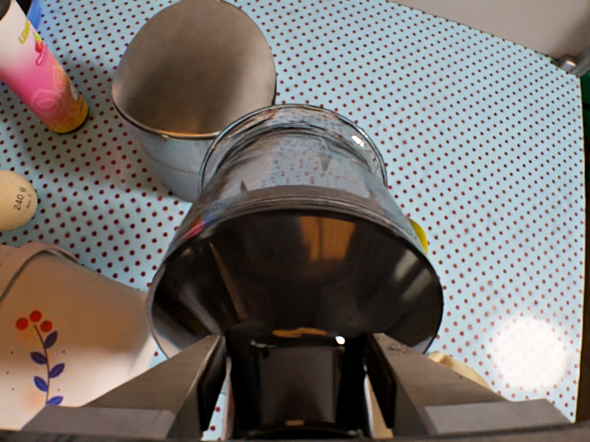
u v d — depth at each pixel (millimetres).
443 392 89
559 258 441
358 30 492
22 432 59
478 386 91
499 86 497
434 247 425
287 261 123
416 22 508
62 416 73
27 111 411
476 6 483
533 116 491
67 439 58
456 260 424
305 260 123
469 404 78
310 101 455
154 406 84
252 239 123
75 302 259
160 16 287
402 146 454
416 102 473
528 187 461
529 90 502
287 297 124
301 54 471
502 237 439
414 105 471
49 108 356
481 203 447
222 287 123
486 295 418
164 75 269
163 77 268
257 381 115
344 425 104
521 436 58
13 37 272
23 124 407
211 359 114
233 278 126
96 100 424
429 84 483
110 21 454
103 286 278
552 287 430
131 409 77
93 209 392
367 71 476
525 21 482
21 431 59
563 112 500
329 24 489
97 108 422
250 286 125
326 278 124
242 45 286
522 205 453
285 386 110
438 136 463
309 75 464
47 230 381
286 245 123
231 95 274
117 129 418
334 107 457
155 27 284
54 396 237
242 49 285
